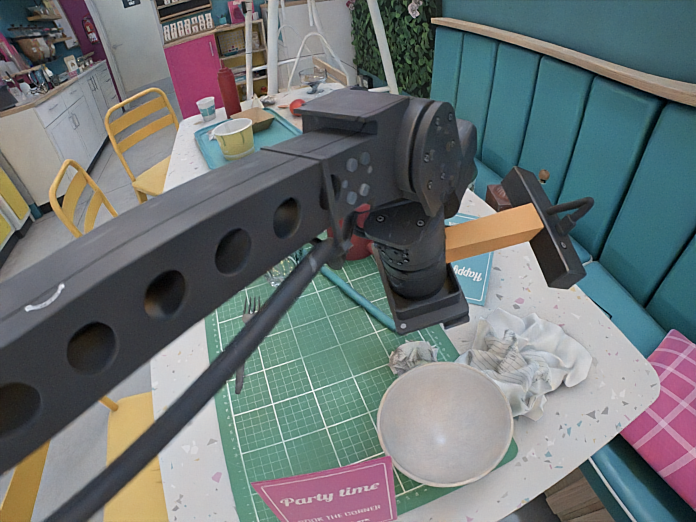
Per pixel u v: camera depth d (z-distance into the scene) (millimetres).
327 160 143
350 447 363
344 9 2235
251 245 122
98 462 1031
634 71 671
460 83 1330
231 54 2820
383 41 1420
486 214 630
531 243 300
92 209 1068
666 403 500
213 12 2693
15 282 76
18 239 2275
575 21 798
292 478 226
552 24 878
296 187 132
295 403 406
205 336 492
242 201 112
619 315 778
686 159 590
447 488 318
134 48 4086
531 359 369
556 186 1021
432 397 371
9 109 1957
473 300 488
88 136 2893
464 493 313
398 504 312
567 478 686
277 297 134
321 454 359
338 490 245
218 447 373
